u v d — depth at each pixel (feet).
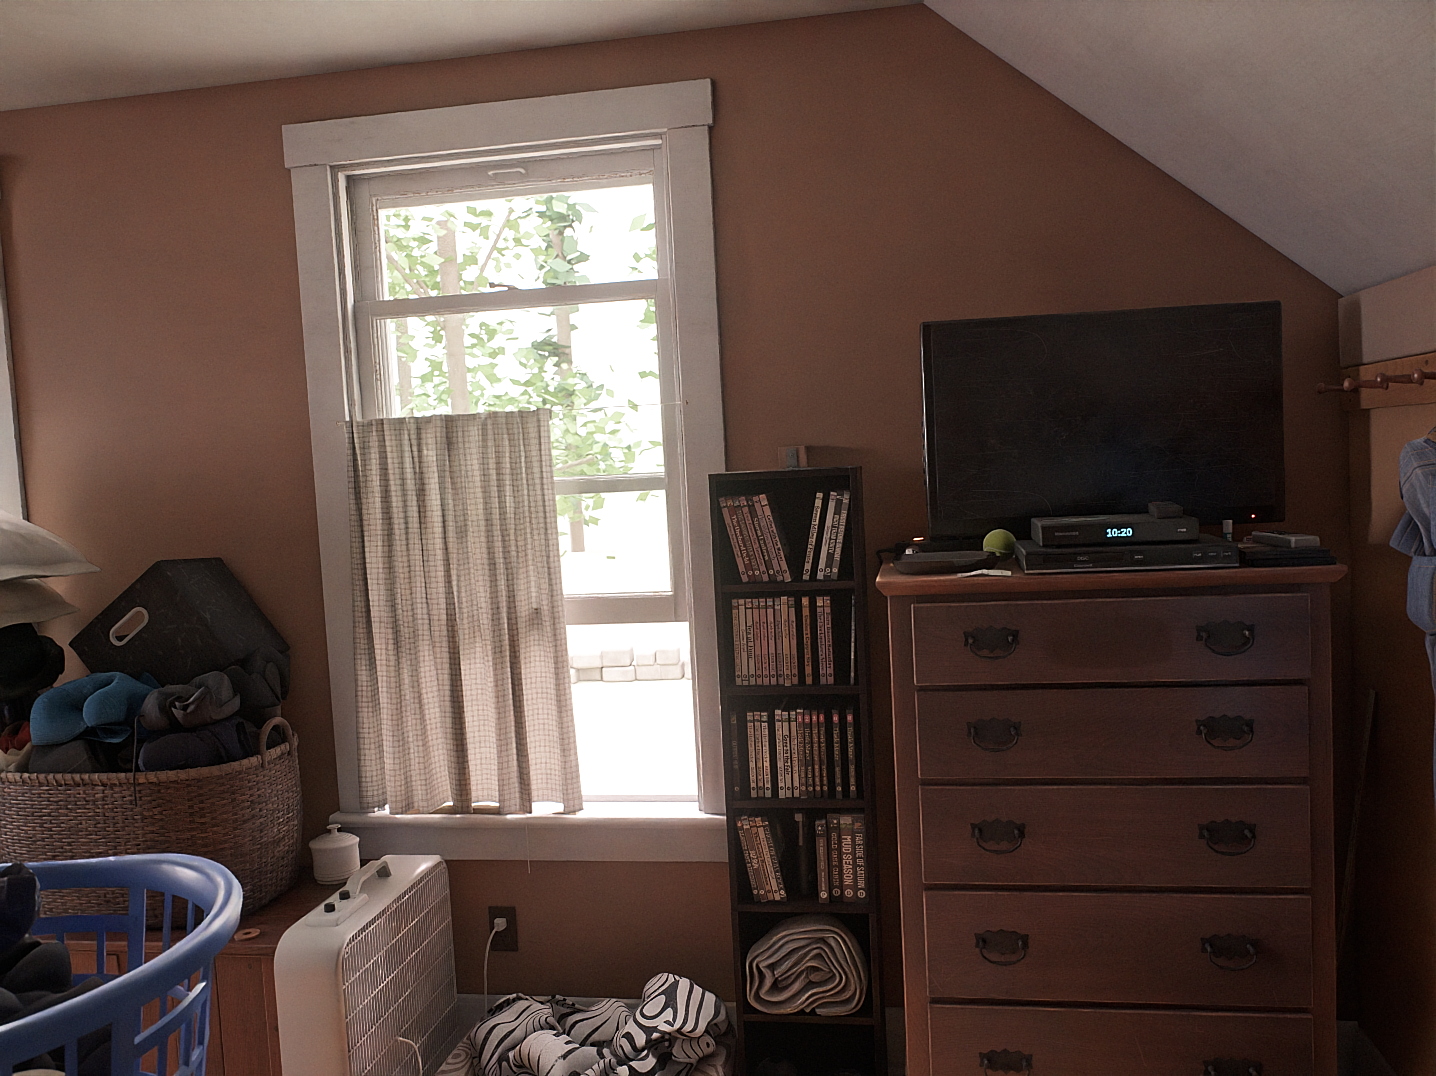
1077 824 6.933
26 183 9.611
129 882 4.383
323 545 9.353
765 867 8.240
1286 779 6.760
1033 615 6.822
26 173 9.603
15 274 9.695
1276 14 5.563
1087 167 8.197
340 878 8.926
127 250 9.504
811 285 8.589
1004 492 7.817
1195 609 6.665
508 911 9.377
